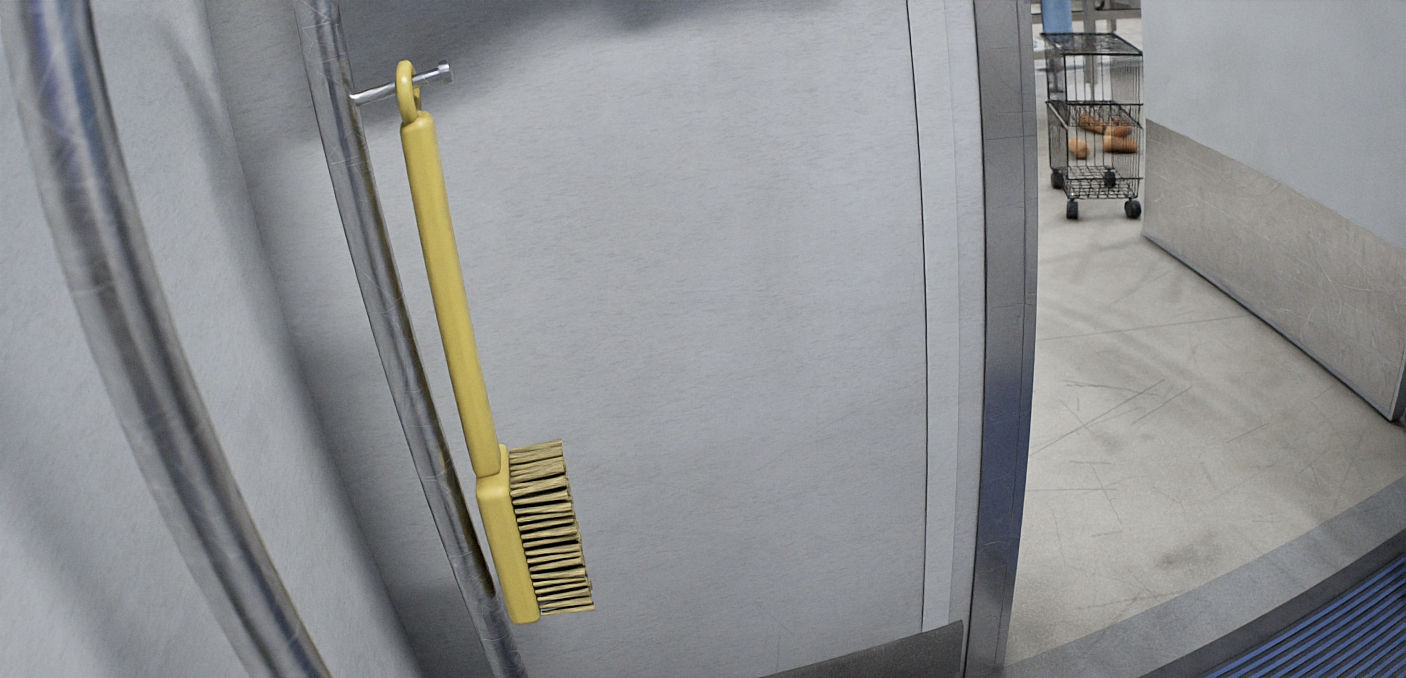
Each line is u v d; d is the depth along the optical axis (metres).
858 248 0.746
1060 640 1.029
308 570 0.606
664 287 0.729
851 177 0.719
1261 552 1.064
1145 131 1.989
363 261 0.522
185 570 0.411
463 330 0.549
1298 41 1.320
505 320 0.716
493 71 0.636
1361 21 1.121
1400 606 0.867
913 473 0.853
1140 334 1.681
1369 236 1.230
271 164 0.630
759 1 0.649
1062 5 3.283
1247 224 1.631
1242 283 1.687
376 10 0.601
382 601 0.776
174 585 0.394
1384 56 1.085
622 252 0.711
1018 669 1.003
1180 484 1.246
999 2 0.674
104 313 0.189
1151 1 1.812
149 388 0.201
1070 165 2.689
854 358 0.788
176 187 0.495
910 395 0.815
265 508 0.553
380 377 0.716
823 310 0.763
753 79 0.673
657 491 0.807
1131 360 1.599
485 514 0.584
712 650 0.902
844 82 0.686
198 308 0.506
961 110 0.712
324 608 0.617
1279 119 1.444
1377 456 1.161
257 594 0.234
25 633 0.252
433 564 0.799
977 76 0.702
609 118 0.667
